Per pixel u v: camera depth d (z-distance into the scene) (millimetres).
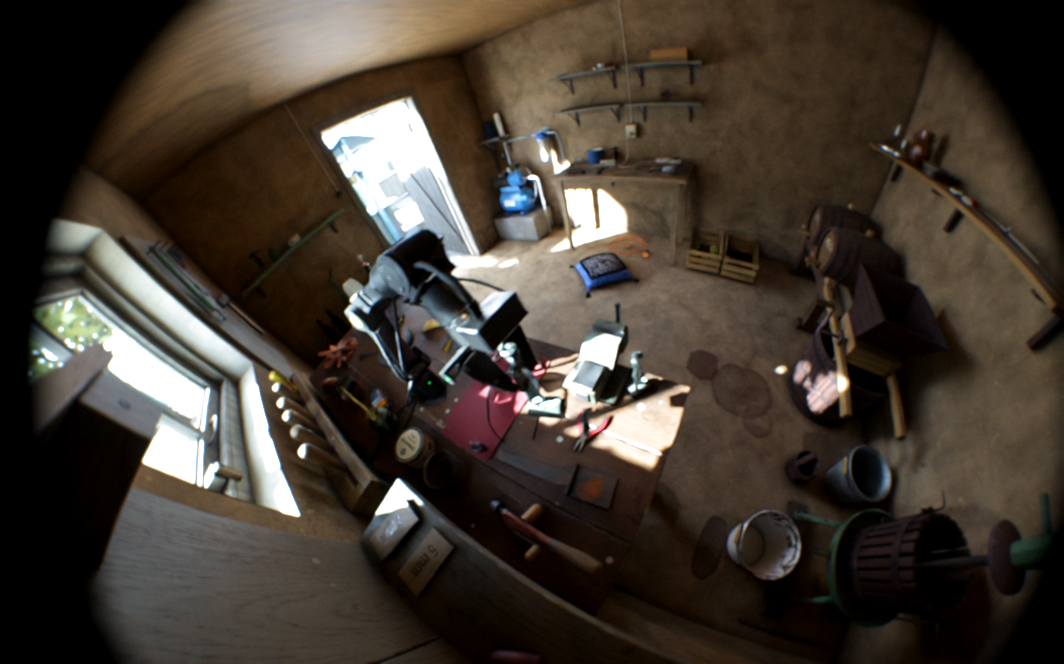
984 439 303
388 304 463
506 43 1419
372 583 222
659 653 170
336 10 363
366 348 1046
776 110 1093
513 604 219
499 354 827
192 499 119
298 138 1022
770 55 816
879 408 973
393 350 582
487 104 2022
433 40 1075
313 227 1353
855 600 439
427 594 234
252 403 444
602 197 2491
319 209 1390
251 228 1030
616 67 1266
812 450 1120
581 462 590
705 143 1583
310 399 580
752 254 2049
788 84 904
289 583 135
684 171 1647
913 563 279
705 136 1537
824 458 1074
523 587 228
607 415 642
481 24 1064
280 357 932
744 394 1412
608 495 531
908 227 779
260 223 1070
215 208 778
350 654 117
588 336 648
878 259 907
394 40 845
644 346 1765
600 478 555
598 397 644
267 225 1117
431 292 283
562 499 551
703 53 1026
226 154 690
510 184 2536
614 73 1413
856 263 1000
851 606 445
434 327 997
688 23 889
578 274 2377
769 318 1671
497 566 244
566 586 446
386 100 1363
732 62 986
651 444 578
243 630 69
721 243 2035
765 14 612
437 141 1942
